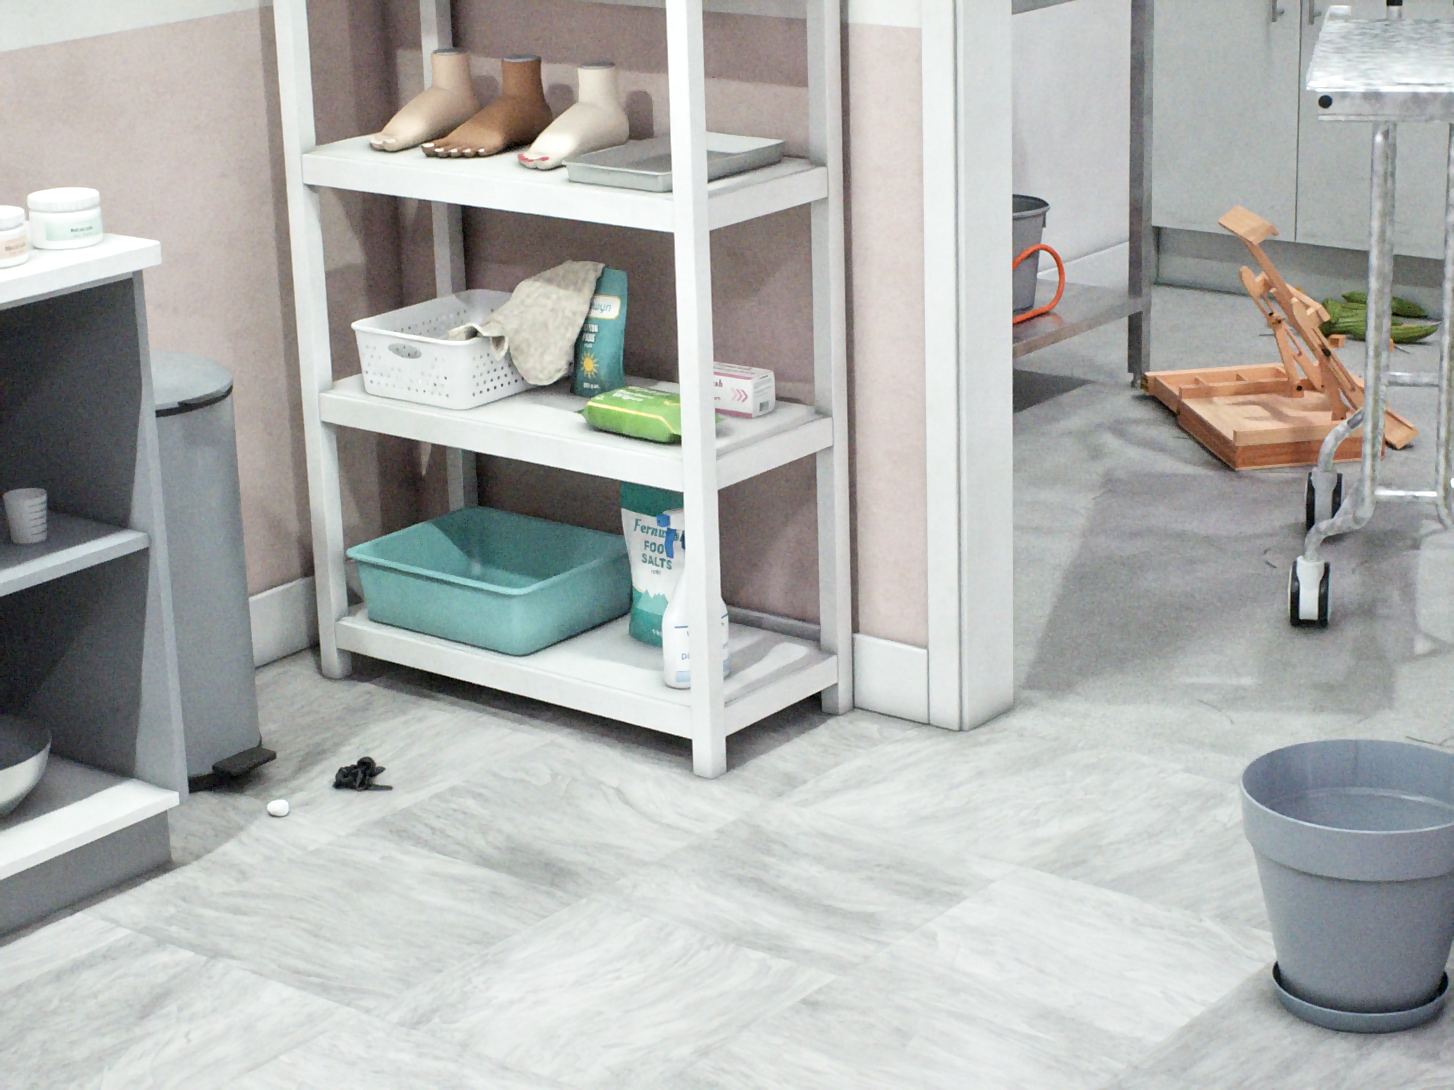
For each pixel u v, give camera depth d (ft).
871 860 13.868
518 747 15.331
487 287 16.626
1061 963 12.796
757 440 14.771
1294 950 12.141
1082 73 23.419
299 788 14.898
